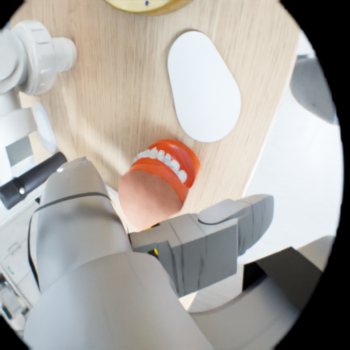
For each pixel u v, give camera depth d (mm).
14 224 2351
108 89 189
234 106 134
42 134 294
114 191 261
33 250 2209
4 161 414
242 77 125
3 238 2163
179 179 148
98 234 62
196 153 170
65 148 279
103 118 211
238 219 86
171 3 110
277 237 1046
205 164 170
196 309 1881
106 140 224
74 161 155
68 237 60
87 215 67
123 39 157
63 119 250
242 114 136
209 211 92
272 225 1032
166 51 144
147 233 85
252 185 998
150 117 178
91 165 109
